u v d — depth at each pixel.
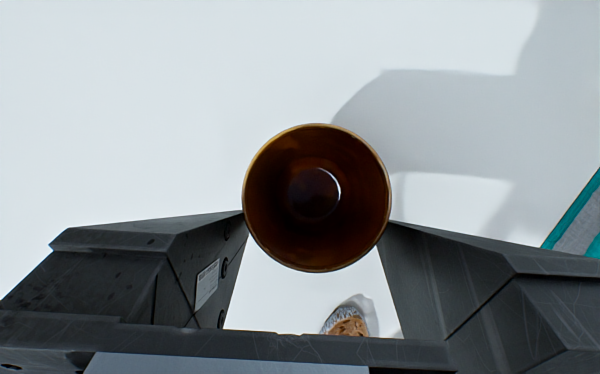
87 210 0.220
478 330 0.061
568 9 0.207
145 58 0.217
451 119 0.211
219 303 0.091
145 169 0.218
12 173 0.221
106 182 0.219
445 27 0.210
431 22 0.210
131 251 0.051
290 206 0.194
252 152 0.215
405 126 0.212
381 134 0.212
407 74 0.211
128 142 0.218
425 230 0.093
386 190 0.124
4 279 0.223
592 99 0.207
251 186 0.132
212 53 0.215
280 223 0.172
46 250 0.221
